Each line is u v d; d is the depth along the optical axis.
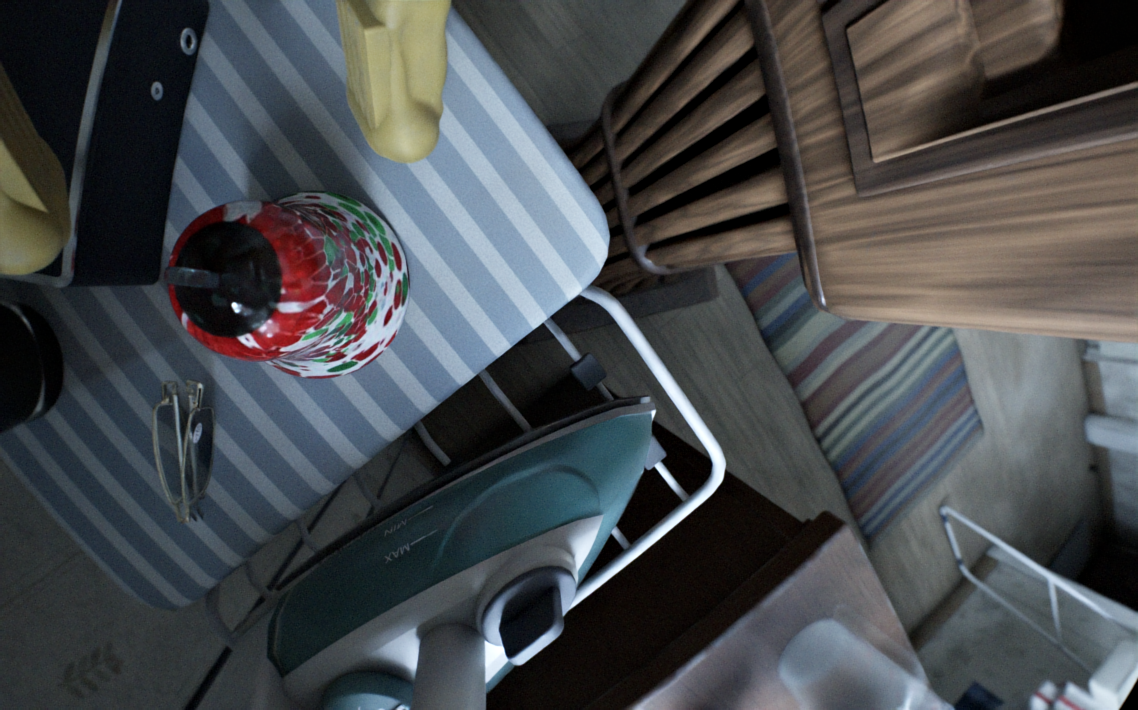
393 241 0.198
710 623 0.289
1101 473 1.720
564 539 0.176
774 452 1.272
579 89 1.031
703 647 0.276
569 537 0.176
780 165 0.270
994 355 1.432
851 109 0.180
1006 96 0.116
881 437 1.348
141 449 0.192
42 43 0.113
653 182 0.497
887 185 0.175
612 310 0.233
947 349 1.360
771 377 1.235
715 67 0.297
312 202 0.178
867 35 0.157
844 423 1.303
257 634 0.189
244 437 0.202
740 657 0.279
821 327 1.242
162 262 0.184
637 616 0.353
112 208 0.144
